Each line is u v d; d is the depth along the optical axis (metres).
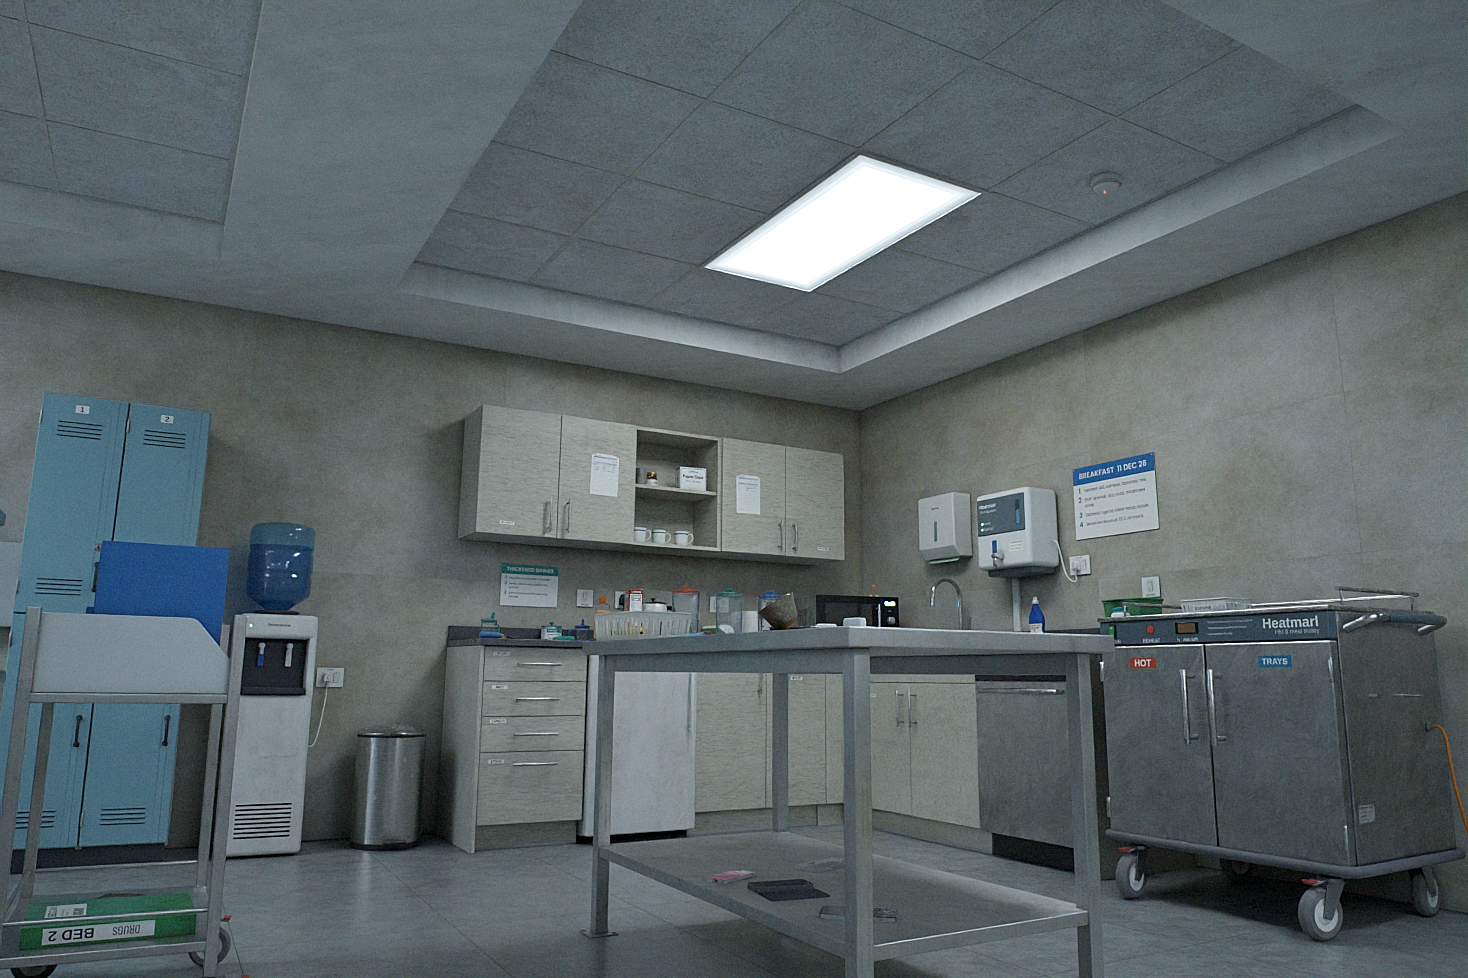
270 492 4.603
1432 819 3.095
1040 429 5.027
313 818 4.470
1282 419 3.913
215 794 4.295
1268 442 3.955
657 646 2.664
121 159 3.587
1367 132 3.145
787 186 3.776
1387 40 2.598
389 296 4.502
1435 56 2.659
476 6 2.523
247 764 4.049
